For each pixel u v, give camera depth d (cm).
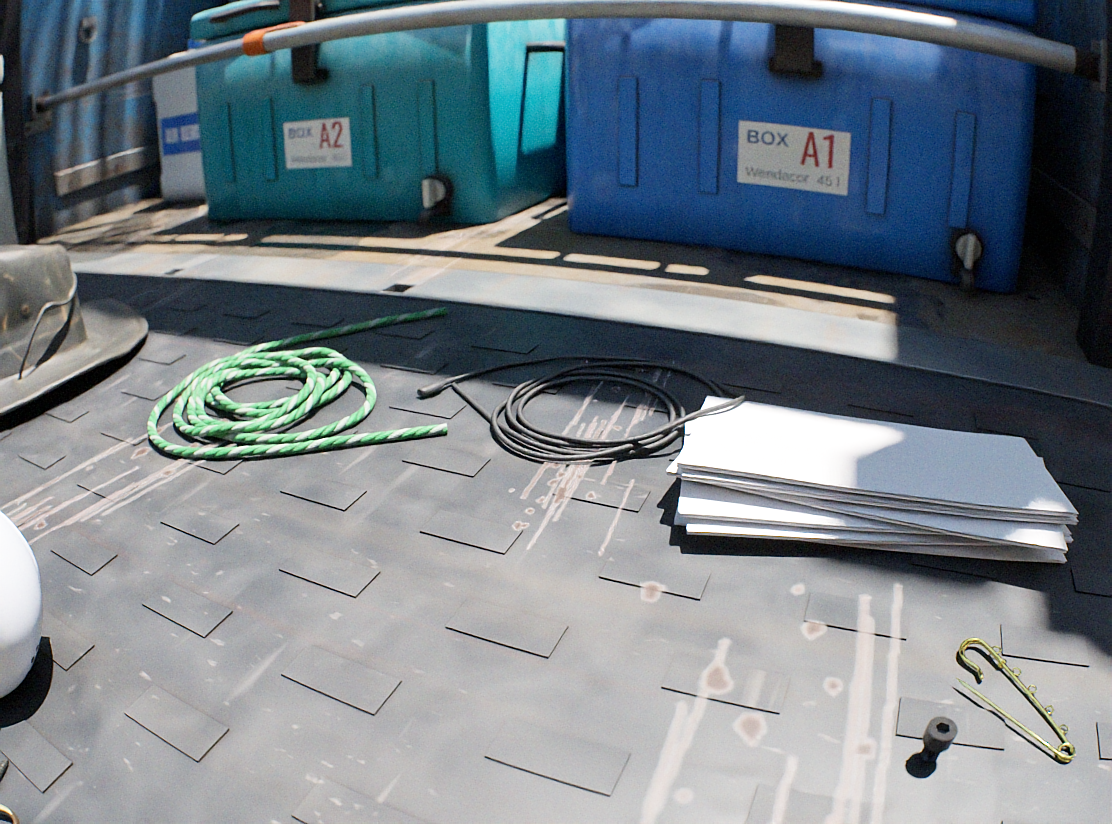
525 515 41.6
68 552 37.1
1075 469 44.1
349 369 56.8
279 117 105.7
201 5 153.8
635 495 43.0
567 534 40.0
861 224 82.1
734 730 27.9
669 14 73.0
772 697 29.2
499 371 58.6
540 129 110.8
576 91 87.9
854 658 31.0
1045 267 92.2
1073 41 72.7
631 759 26.9
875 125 75.8
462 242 94.6
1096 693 26.7
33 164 123.5
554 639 32.8
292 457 47.3
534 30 102.1
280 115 105.5
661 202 90.5
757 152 83.1
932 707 27.7
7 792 21.8
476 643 32.7
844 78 75.0
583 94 87.7
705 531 37.8
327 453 47.7
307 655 31.5
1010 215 74.0
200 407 51.7
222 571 36.7
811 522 37.5
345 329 66.3
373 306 73.3
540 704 29.5
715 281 78.8
